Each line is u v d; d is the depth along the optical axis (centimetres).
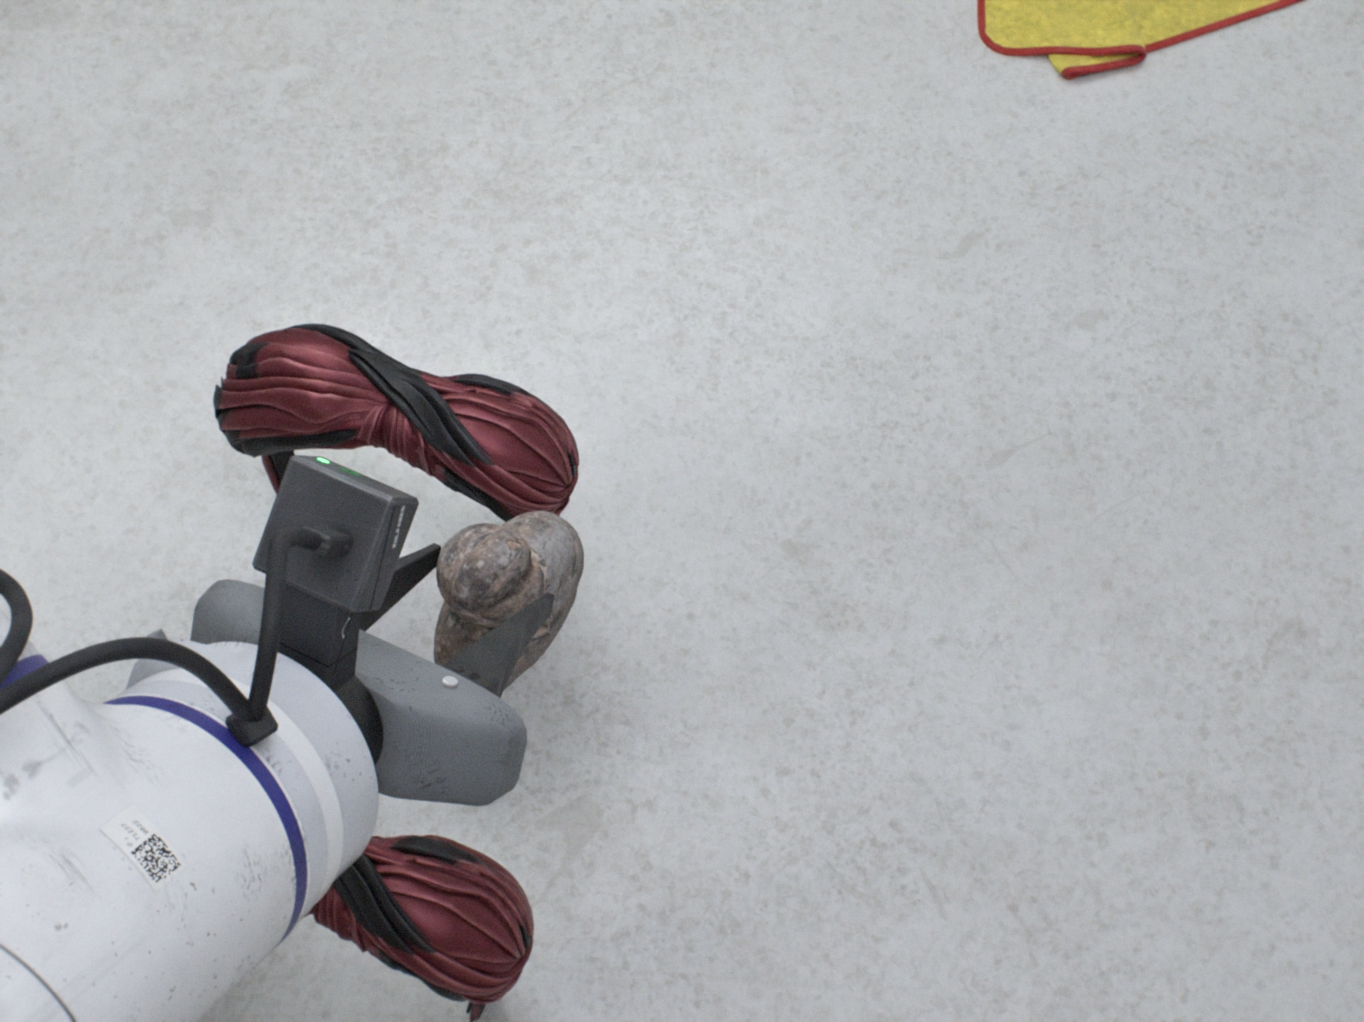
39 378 124.9
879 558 120.9
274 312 127.8
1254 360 128.5
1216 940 110.4
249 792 71.4
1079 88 138.6
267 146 134.0
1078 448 124.9
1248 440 125.6
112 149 133.5
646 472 123.1
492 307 128.5
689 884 110.9
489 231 131.3
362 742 76.8
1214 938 110.4
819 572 120.3
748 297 129.5
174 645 68.0
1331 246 132.9
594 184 133.4
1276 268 131.9
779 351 127.6
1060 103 137.9
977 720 116.1
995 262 131.4
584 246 131.0
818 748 114.9
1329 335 129.6
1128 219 133.4
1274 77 139.6
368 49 138.2
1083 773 114.7
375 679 81.2
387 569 77.4
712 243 131.4
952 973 109.0
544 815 112.5
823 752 114.8
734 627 118.4
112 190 131.9
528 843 111.7
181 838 68.6
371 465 122.8
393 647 83.3
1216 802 114.2
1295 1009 108.7
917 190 134.0
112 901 65.6
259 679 70.8
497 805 112.7
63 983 63.2
